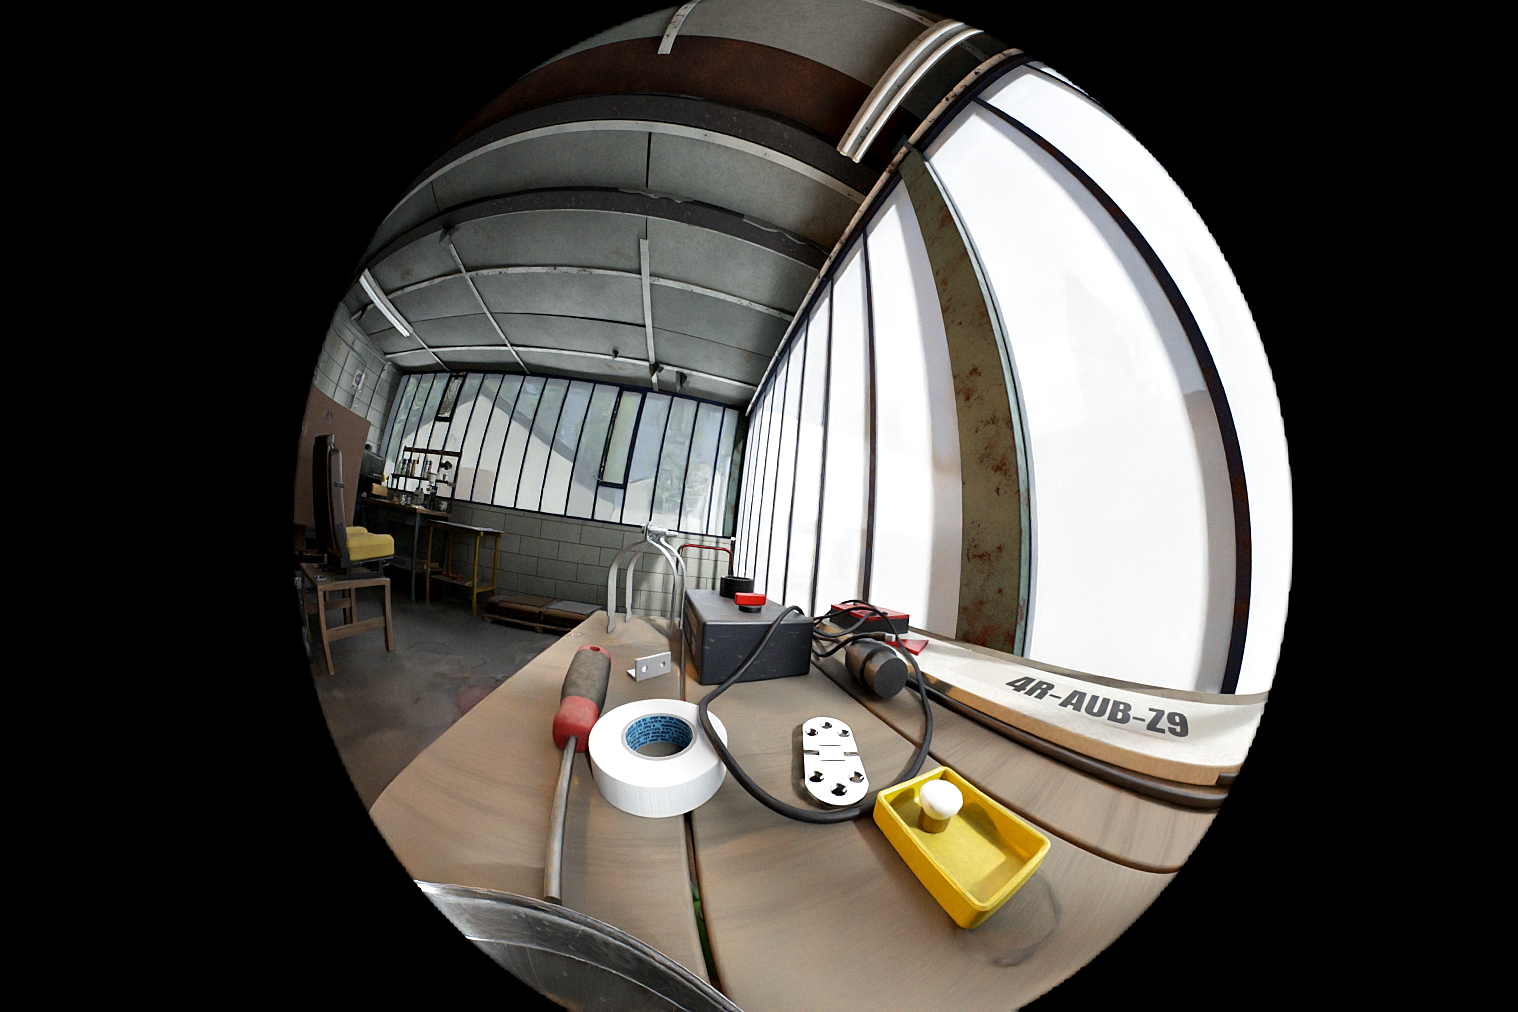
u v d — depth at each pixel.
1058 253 0.255
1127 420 0.214
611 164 0.618
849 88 0.380
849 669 0.254
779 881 0.060
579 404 2.477
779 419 1.933
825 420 1.178
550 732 0.106
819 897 0.054
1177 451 0.145
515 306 1.309
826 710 0.198
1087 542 0.277
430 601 1.335
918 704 0.206
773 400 2.193
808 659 0.269
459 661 0.905
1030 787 0.088
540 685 0.145
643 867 0.054
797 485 1.434
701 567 2.939
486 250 0.725
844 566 0.926
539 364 2.085
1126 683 0.156
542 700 0.130
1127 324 0.181
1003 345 0.407
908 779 0.112
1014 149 0.222
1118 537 0.232
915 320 0.666
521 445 2.183
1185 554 0.136
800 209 1.032
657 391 2.827
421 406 1.467
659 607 2.724
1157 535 0.177
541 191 0.569
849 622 0.417
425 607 1.192
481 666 0.990
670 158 0.687
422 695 0.498
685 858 0.064
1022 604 0.351
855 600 0.483
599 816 0.070
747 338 2.090
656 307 1.713
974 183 0.379
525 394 2.187
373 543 0.467
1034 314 0.338
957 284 0.467
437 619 1.155
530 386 2.210
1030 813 0.072
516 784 0.062
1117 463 0.235
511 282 1.081
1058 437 0.325
